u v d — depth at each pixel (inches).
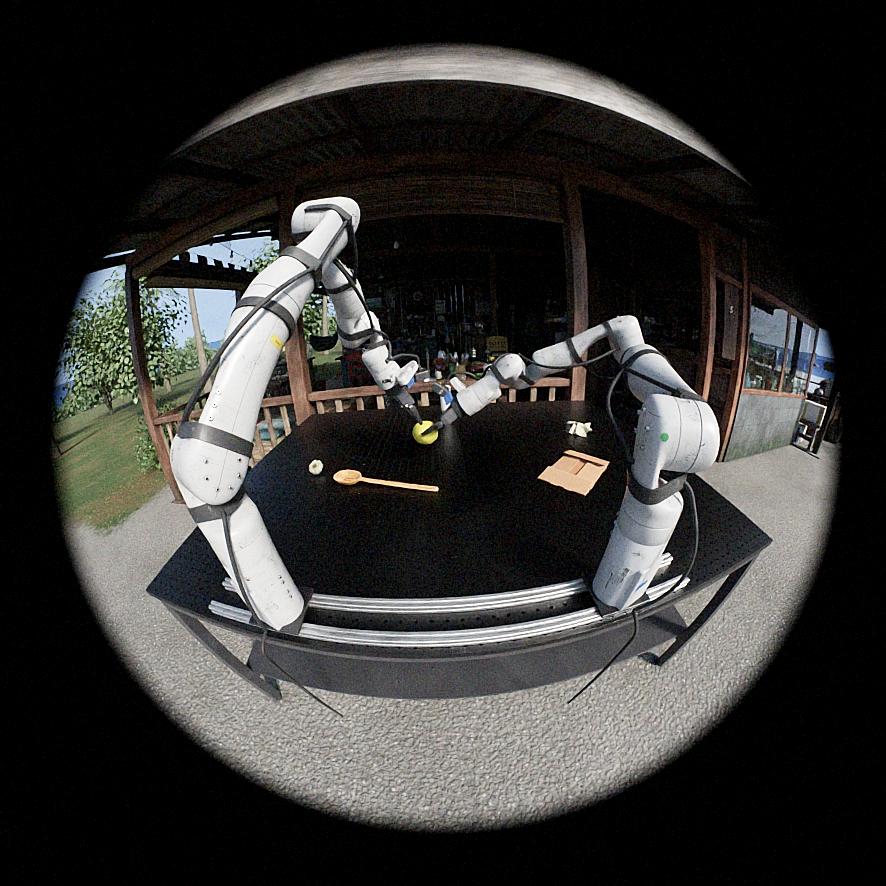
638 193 43.68
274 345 11.70
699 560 15.90
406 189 45.69
